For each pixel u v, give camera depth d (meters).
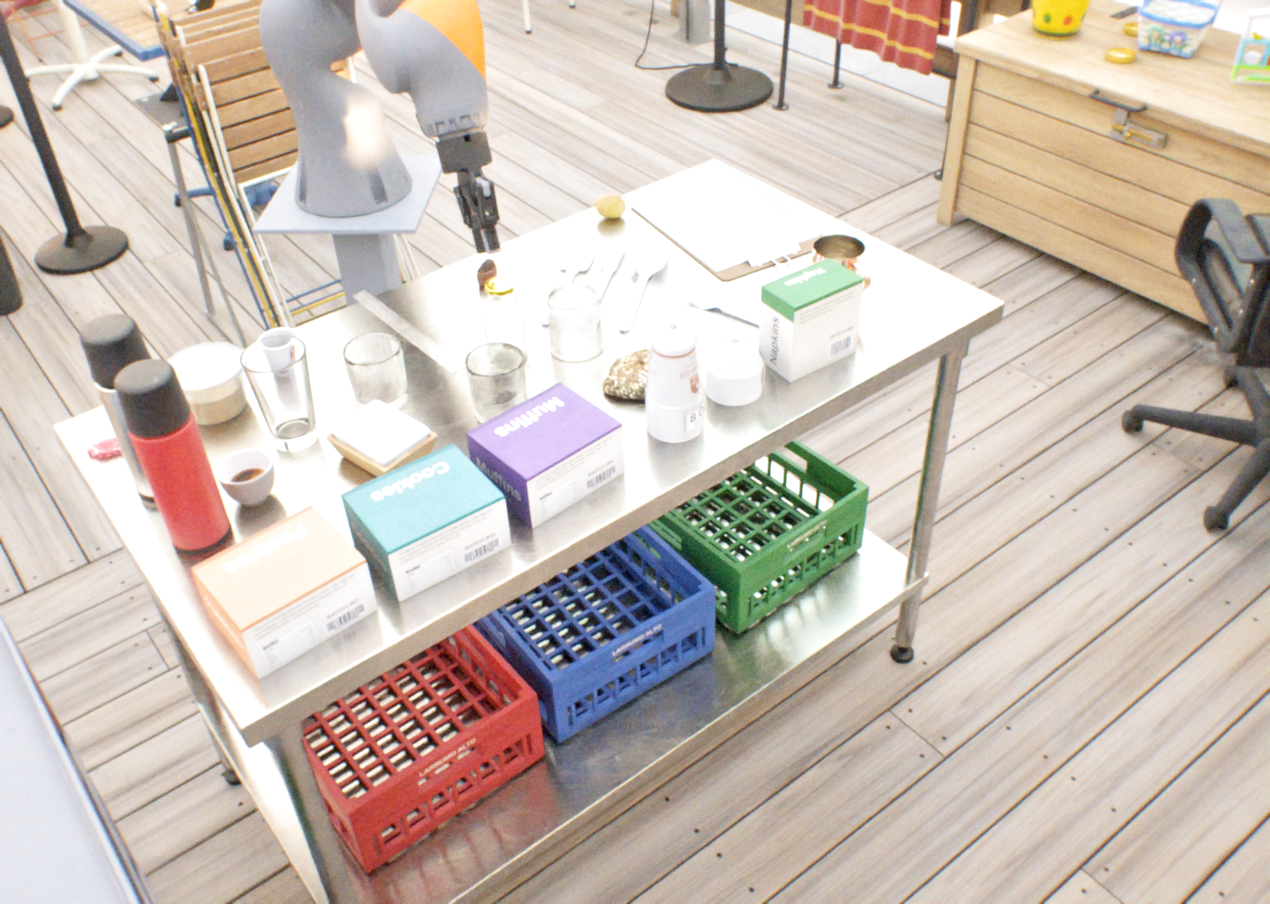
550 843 1.863
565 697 1.916
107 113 4.836
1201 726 2.225
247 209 3.019
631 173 4.157
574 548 1.484
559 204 4.003
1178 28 3.147
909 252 3.634
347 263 2.482
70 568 2.730
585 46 5.136
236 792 2.226
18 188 4.328
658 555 2.275
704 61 4.931
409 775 1.752
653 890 2.025
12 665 1.382
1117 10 3.513
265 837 2.147
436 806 1.880
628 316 1.864
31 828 1.207
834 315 1.693
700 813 2.137
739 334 1.821
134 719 2.375
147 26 3.444
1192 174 3.018
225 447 1.669
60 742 1.264
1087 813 2.095
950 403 1.971
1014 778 2.159
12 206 4.214
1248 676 2.309
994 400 3.035
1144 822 2.075
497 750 1.865
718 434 1.632
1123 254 3.283
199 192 4.100
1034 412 2.988
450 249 3.802
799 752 2.228
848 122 4.390
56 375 3.356
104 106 4.896
